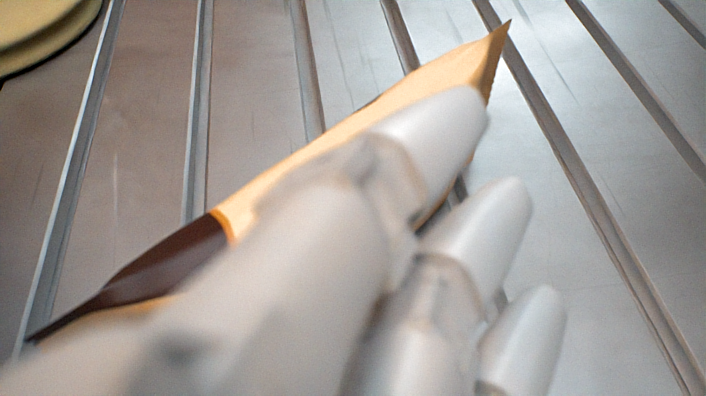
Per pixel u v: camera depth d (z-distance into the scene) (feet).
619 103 0.884
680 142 0.845
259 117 0.880
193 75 0.958
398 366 0.173
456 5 1.084
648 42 0.991
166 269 0.417
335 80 0.937
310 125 0.922
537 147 0.822
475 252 0.246
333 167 0.171
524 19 1.047
